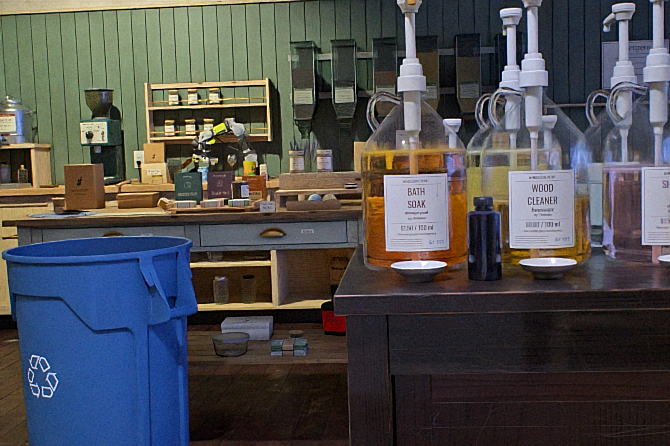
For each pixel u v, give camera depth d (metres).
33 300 2.695
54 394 2.704
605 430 1.168
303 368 4.280
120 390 2.707
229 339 3.566
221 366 4.376
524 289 1.110
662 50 1.277
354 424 1.145
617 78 1.464
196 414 3.581
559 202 1.239
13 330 5.487
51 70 5.805
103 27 5.758
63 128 5.835
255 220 3.450
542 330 1.123
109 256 2.629
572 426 1.171
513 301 1.100
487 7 5.559
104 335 2.674
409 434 1.184
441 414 1.183
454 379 1.173
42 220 3.486
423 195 1.252
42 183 5.725
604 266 1.290
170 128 5.700
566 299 1.095
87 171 4.013
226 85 5.715
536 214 1.240
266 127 5.734
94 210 3.932
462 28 5.583
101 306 2.648
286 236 3.446
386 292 1.123
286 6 5.652
